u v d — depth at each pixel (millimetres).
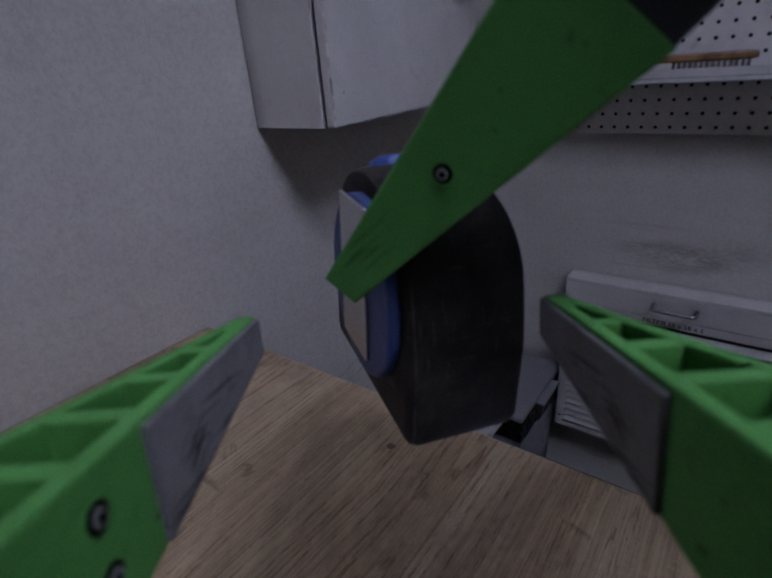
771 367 61
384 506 401
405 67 723
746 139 931
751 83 879
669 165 1022
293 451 466
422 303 115
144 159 598
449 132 83
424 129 85
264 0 623
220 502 417
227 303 737
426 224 97
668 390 59
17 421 542
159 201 623
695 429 54
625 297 1113
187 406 72
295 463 452
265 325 805
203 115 648
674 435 58
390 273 108
